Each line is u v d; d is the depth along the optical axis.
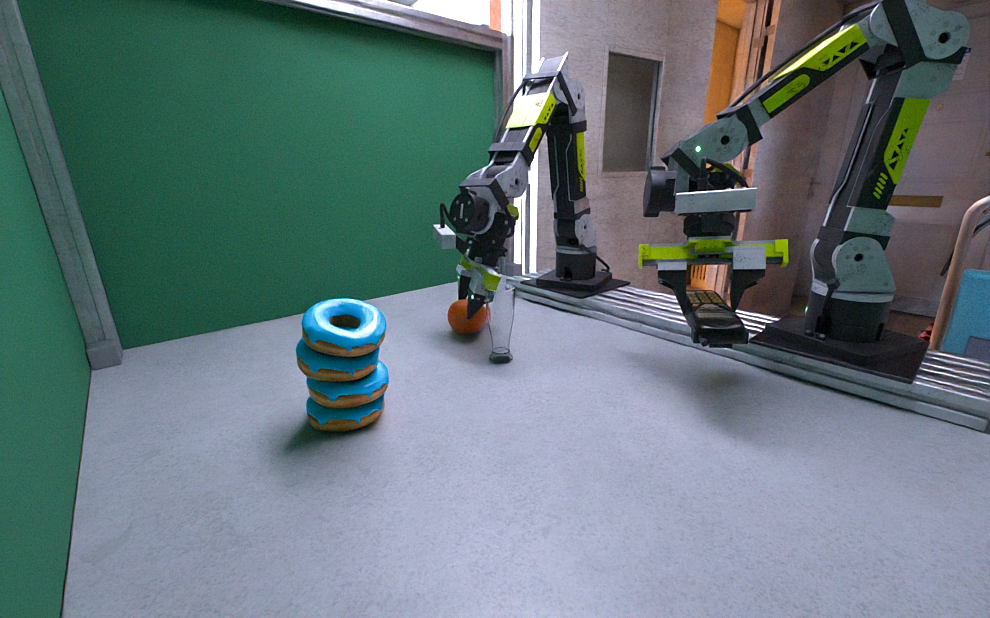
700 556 0.340
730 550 0.345
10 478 0.280
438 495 0.408
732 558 0.337
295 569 0.333
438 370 0.668
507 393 0.595
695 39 1.744
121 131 0.699
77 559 0.344
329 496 0.408
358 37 0.904
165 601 0.309
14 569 0.252
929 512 0.380
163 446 0.487
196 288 0.814
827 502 0.393
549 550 0.347
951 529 0.362
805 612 0.296
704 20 1.743
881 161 0.541
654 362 0.687
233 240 0.837
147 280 0.763
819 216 3.624
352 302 0.518
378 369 0.523
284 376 0.654
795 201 3.032
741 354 0.682
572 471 0.438
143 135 0.717
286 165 0.869
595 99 1.553
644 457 0.458
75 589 0.319
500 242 0.760
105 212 0.707
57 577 0.313
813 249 0.637
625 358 0.703
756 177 2.697
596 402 0.569
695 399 0.574
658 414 0.539
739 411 0.544
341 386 0.482
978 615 0.292
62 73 0.643
